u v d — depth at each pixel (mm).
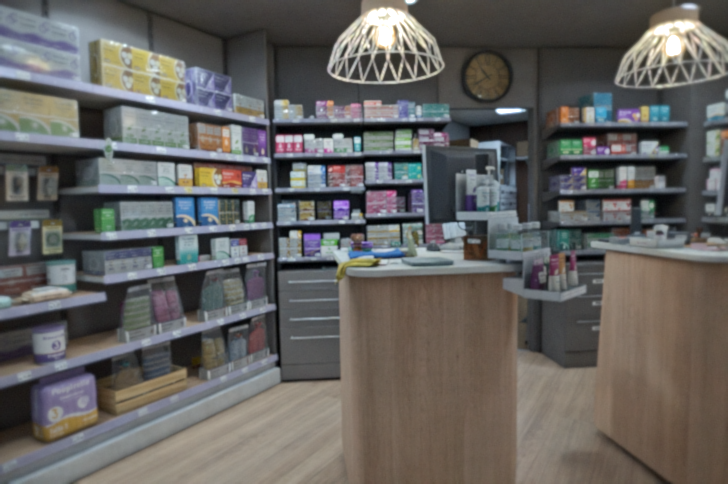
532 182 4058
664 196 4000
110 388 2780
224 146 3108
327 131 3858
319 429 2798
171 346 3235
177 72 2798
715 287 1982
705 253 1949
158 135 2697
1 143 2160
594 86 3989
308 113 3838
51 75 2213
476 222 2089
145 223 2640
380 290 1813
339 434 2731
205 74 2967
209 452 2557
